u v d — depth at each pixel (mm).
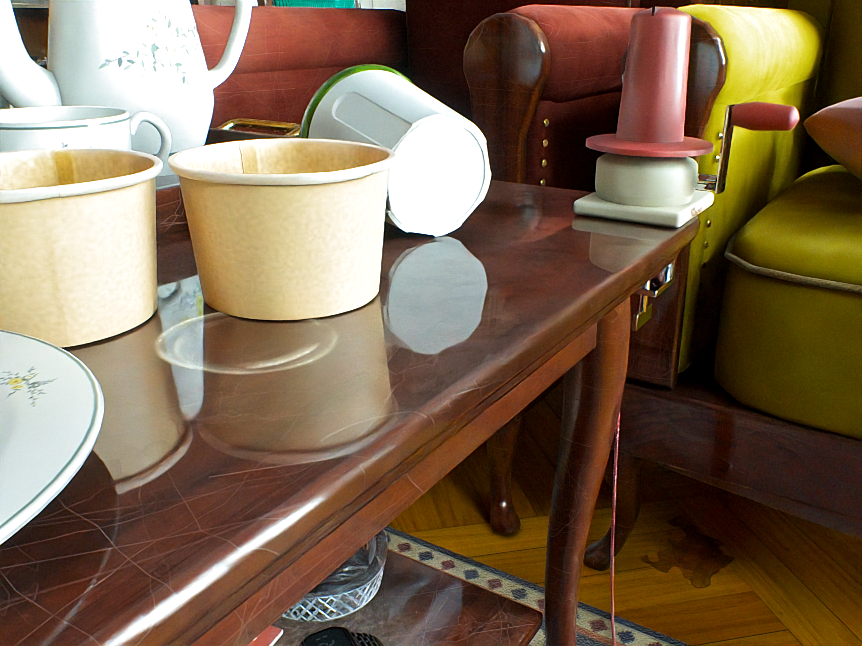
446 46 1420
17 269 290
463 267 413
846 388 745
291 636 618
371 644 555
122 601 176
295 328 331
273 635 614
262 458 234
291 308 336
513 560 985
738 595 928
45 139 439
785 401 782
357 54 1406
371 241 348
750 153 935
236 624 278
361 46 1408
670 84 487
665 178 494
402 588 671
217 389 277
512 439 994
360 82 488
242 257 327
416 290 378
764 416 804
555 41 843
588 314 372
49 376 246
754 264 771
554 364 487
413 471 363
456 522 1058
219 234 327
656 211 494
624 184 502
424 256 432
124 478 223
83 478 223
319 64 1338
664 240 468
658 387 864
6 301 295
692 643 856
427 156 445
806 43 1041
